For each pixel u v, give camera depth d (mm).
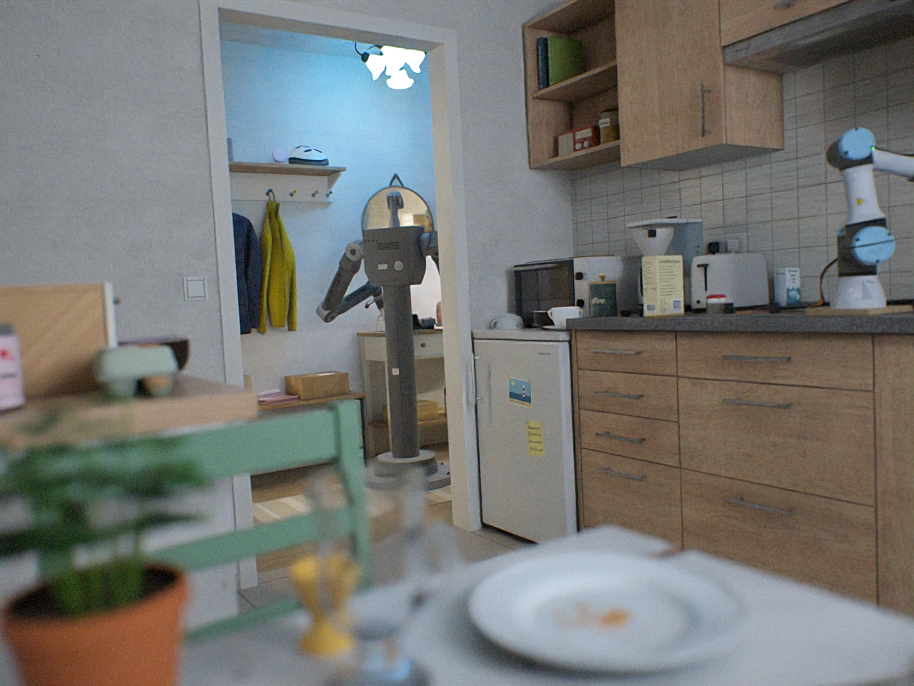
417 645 563
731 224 2810
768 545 2118
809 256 2564
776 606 598
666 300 2378
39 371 1164
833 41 2253
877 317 1781
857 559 1906
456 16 3162
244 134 4466
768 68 2505
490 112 3266
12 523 932
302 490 4106
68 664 417
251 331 4516
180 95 2574
